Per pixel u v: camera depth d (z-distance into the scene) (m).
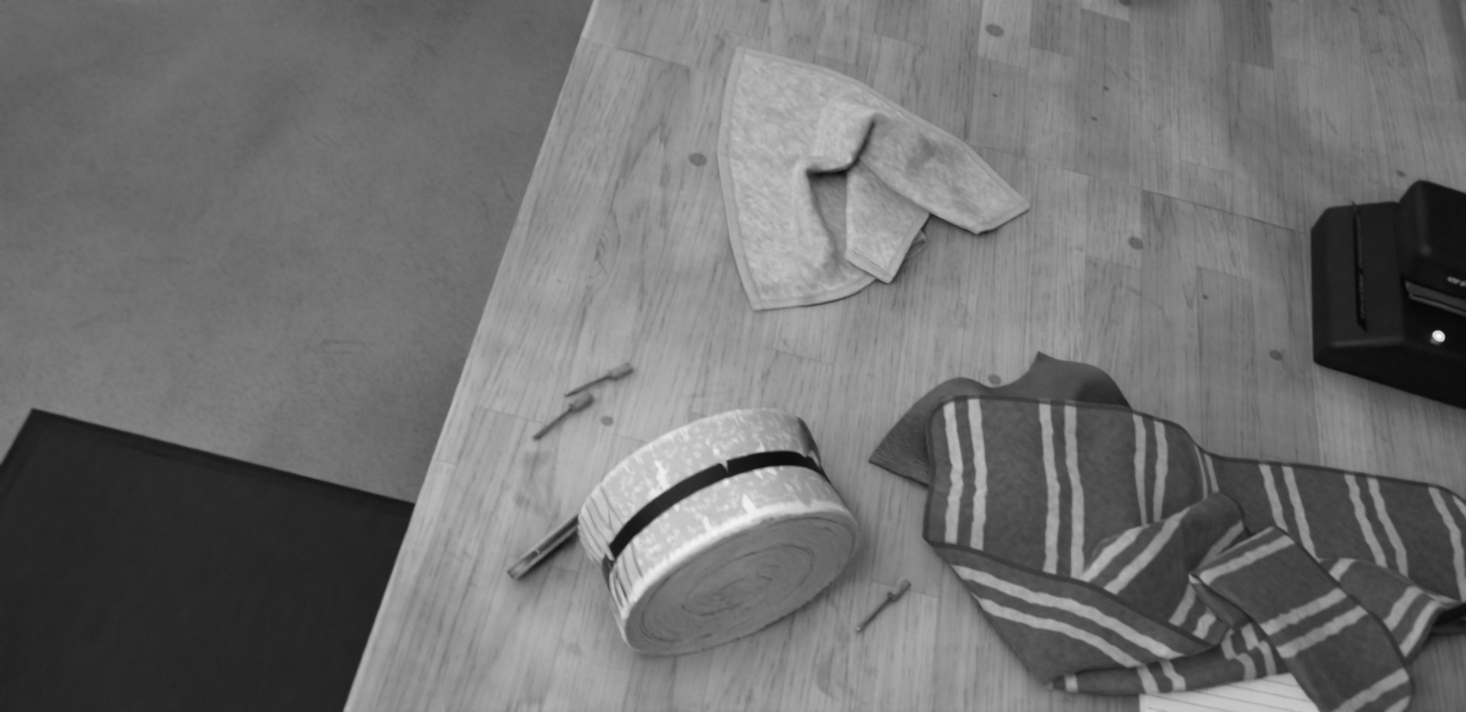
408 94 2.359
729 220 1.073
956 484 0.962
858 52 1.209
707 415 0.972
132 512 1.846
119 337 2.000
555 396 0.958
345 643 1.801
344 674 1.779
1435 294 1.086
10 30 2.275
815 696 0.872
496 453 0.925
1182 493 0.977
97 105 2.223
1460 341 1.082
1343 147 1.260
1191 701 0.908
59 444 1.880
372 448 1.977
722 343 1.009
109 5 2.345
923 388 1.021
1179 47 1.295
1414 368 1.086
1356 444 1.068
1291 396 1.083
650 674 0.859
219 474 1.899
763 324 1.026
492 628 0.857
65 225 2.088
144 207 2.132
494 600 0.867
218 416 1.960
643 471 0.802
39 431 1.889
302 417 1.984
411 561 0.871
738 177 1.099
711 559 0.788
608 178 1.076
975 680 0.898
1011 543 0.933
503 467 0.920
